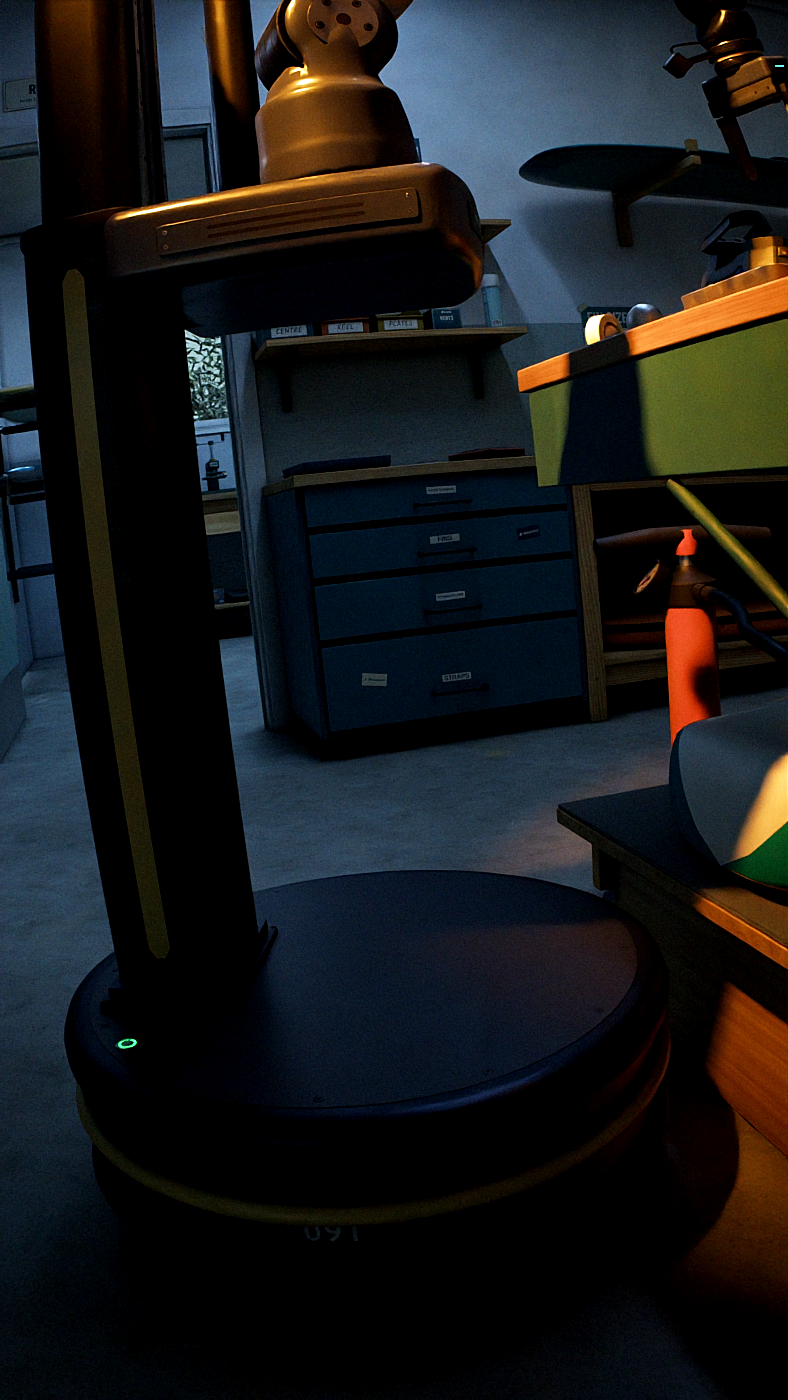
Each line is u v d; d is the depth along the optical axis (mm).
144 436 865
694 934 1154
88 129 813
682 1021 1204
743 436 820
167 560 894
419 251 782
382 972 996
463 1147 748
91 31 790
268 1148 748
